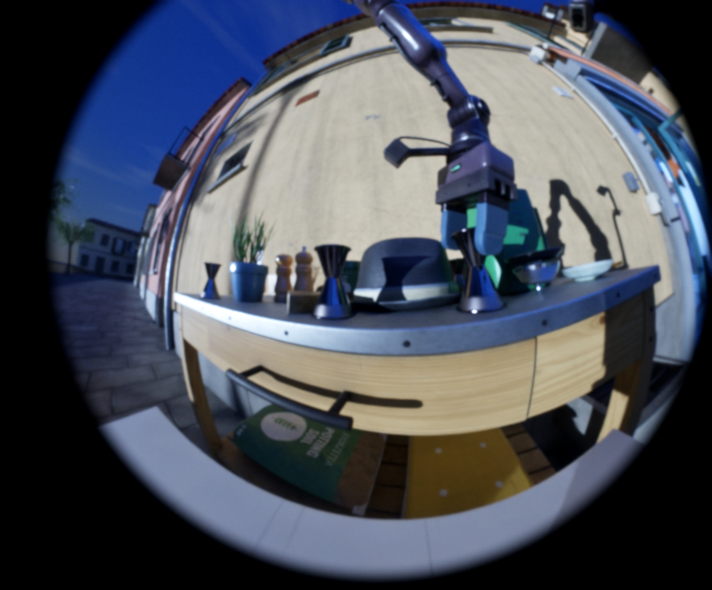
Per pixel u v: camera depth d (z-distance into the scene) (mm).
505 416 80
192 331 216
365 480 167
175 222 1792
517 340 93
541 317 91
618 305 65
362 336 125
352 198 662
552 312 88
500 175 123
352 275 419
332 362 133
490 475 116
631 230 265
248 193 904
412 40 109
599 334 69
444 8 1215
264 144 1031
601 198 360
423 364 115
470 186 143
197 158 2103
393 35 112
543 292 153
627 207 285
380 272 260
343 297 189
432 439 280
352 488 140
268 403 510
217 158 1419
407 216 586
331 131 822
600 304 70
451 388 103
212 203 1094
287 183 800
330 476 159
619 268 280
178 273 1121
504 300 169
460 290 314
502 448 175
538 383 83
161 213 2787
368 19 1609
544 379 82
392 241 282
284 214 746
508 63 681
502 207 135
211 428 179
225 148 1409
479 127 142
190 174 2012
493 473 118
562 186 441
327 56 1488
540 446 196
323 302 178
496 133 571
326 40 2001
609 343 60
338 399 108
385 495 139
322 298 182
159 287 1443
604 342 64
